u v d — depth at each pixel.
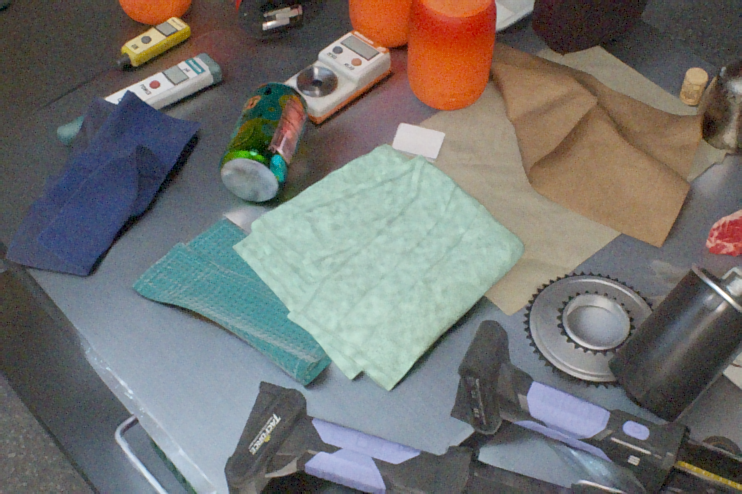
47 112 1.195
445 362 1.002
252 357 0.999
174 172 1.143
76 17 1.299
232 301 1.035
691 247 1.097
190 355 0.999
